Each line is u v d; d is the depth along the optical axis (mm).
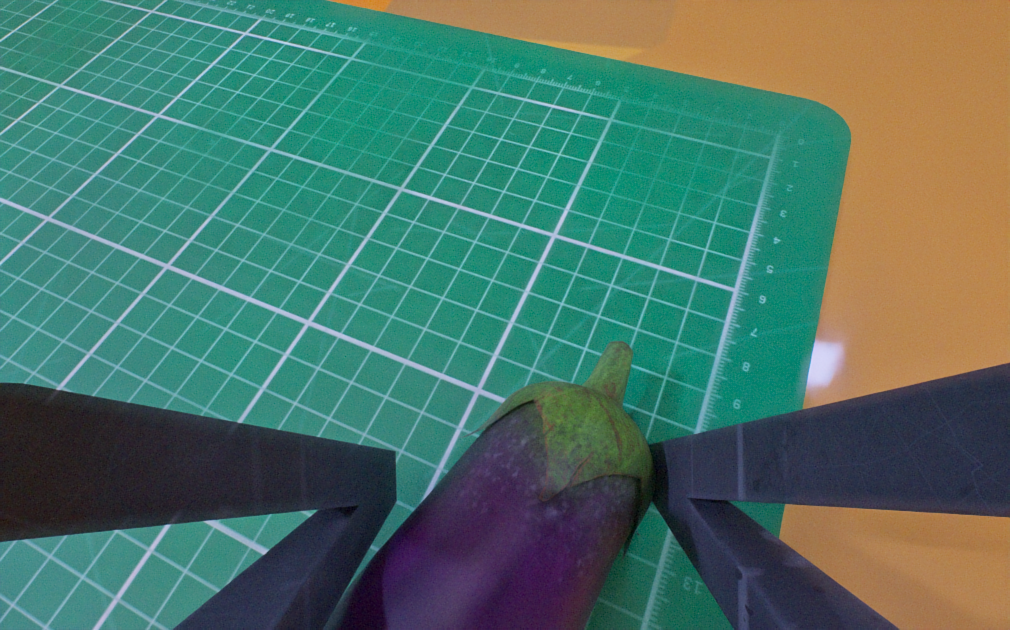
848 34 180
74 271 148
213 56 194
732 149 153
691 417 115
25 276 148
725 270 133
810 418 51
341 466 76
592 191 149
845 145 151
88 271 147
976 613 96
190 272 145
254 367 129
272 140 169
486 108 170
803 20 185
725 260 135
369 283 139
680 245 138
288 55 191
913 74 168
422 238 145
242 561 107
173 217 155
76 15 215
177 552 108
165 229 153
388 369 126
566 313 130
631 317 128
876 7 186
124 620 103
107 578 107
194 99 182
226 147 169
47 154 173
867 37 178
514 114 167
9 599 106
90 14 214
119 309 140
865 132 157
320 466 70
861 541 103
